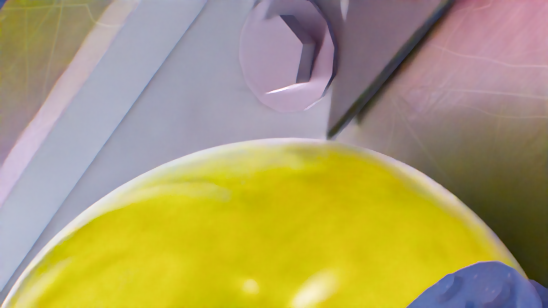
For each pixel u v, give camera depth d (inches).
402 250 6.35
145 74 9.28
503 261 6.87
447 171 8.33
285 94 8.73
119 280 6.17
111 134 9.71
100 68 8.81
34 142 7.93
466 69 8.16
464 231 6.75
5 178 8.05
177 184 6.65
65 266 6.46
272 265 6.09
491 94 8.09
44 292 6.43
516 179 8.07
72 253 6.51
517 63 7.96
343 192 6.53
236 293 5.99
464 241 6.67
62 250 6.62
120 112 9.49
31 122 7.72
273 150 6.89
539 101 7.92
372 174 6.77
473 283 4.80
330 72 8.51
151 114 9.47
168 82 9.34
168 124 9.39
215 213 6.35
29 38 6.99
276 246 6.17
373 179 6.73
